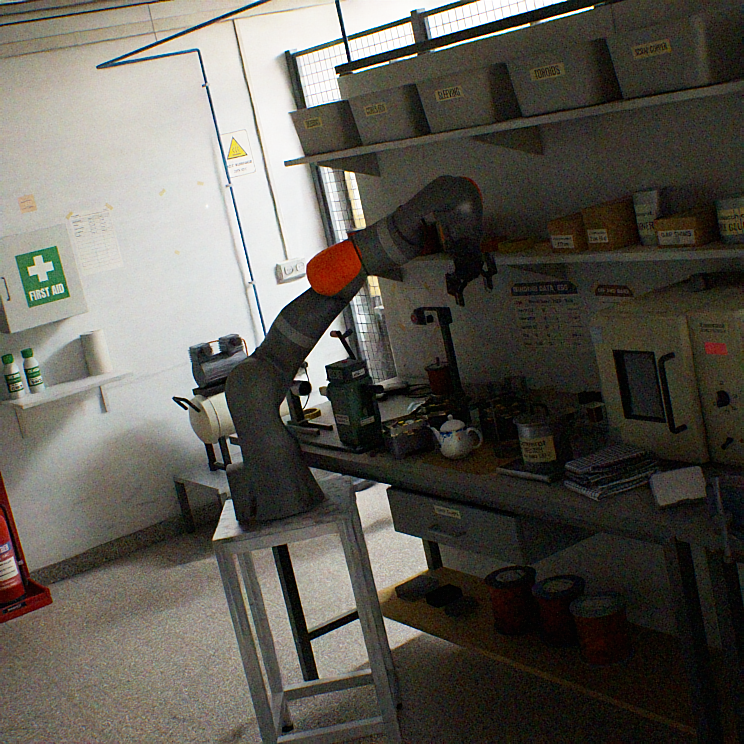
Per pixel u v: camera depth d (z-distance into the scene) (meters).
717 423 2.836
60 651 5.228
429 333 4.362
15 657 5.272
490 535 3.201
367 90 4.277
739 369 2.739
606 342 3.011
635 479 2.861
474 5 7.297
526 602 3.947
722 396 2.790
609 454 2.926
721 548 2.501
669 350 2.848
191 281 6.451
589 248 3.306
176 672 4.761
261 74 6.601
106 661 5.015
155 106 6.301
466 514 3.264
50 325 6.075
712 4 3.026
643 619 3.879
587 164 3.504
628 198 3.292
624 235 3.253
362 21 6.907
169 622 5.283
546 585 3.862
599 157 3.459
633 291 3.496
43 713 4.656
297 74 6.641
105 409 6.238
